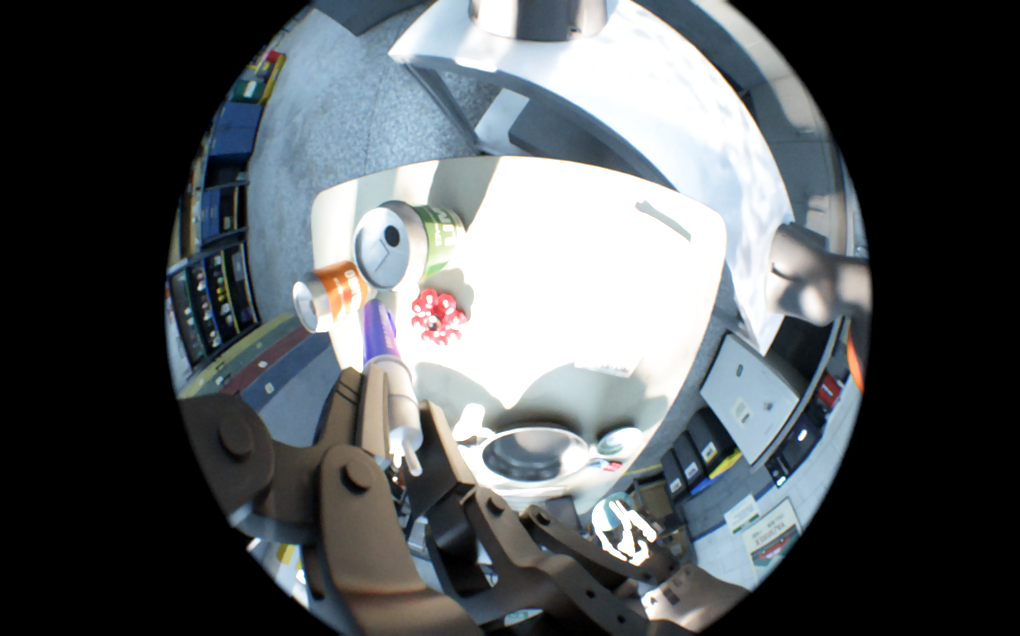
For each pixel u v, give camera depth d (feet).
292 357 2.102
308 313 0.458
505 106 1.913
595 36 0.405
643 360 0.876
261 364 1.567
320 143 2.201
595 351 0.850
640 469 5.561
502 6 0.258
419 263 0.411
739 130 0.436
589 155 1.854
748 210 0.634
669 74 0.429
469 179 0.643
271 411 1.138
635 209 0.637
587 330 0.830
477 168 0.628
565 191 0.646
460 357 0.906
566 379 0.924
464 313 0.827
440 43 0.445
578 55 0.481
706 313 0.772
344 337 0.923
